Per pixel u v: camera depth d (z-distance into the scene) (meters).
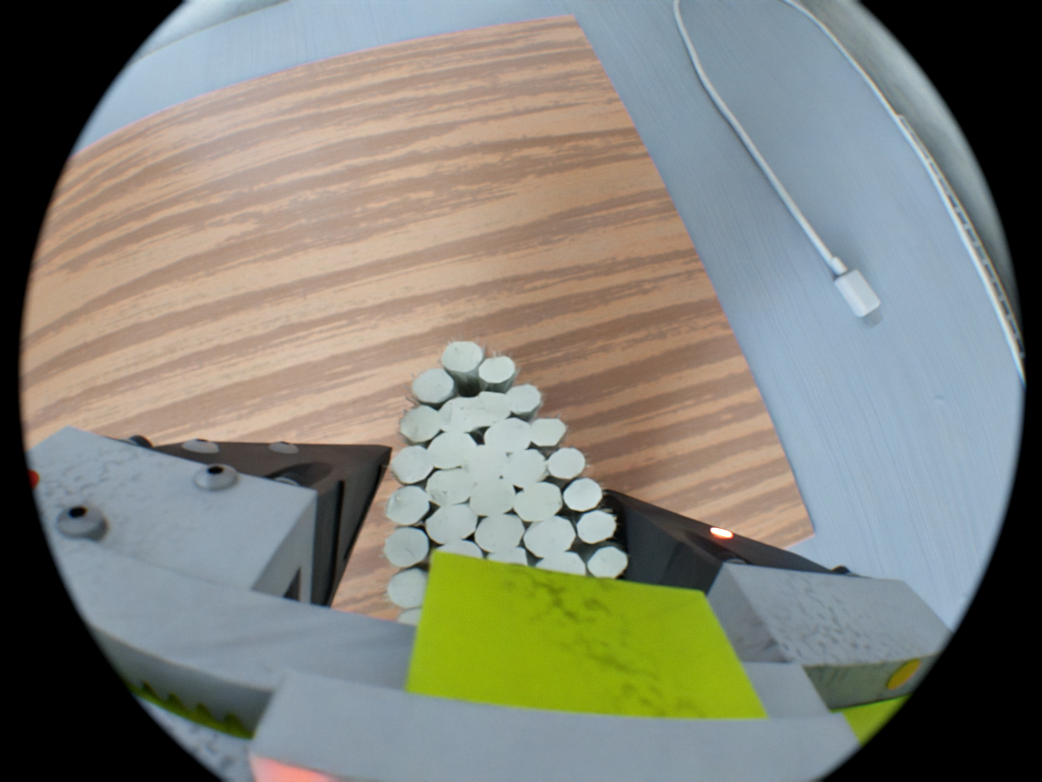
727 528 0.148
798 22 0.233
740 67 0.215
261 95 0.195
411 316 0.165
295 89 0.196
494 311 0.167
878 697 0.054
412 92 0.197
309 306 0.165
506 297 0.169
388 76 0.200
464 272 0.171
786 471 0.155
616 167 0.189
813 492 0.154
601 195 0.184
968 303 0.182
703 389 0.162
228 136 0.187
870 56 0.308
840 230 0.188
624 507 0.113
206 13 0.240
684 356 0.165
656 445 0.155
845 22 0.315
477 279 0.171
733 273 0.178
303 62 0.204
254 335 0.161
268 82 0.198
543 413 0.157
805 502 0.153
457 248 0.174
